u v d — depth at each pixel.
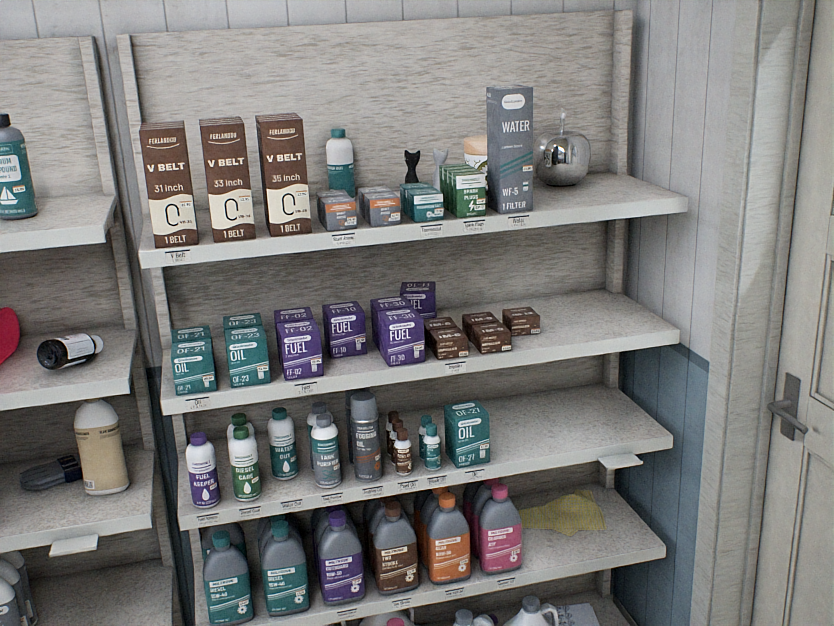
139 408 2.128
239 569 2.007
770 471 2.063
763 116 1.790
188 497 1.987
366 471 2.006
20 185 1.741
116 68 1.946
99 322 2.088
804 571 2.002
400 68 2.074
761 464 2.062
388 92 2.085
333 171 2.035
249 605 2.045
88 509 1.919
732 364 1.971
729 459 2.048
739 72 1.802
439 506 2.141
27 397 1.747
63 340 1.792
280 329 1.892
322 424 1.956
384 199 1.814
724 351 1.978
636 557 2.258
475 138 2.000
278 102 2.031
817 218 1.800
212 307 2.144
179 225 1.729
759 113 1.786
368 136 2.106
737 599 2.194
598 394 2.408
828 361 1.837
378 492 2.011
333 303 2.217
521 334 2.080
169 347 2.099
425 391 2.358
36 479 2.003
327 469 1.978
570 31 2.147
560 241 2.317
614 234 2.300
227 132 1.696
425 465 2.054
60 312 2.059
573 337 2.058
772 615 2.125
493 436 2.203
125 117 1.983
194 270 2.105
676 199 1.963
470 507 2.233
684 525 2.275
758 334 1.957
